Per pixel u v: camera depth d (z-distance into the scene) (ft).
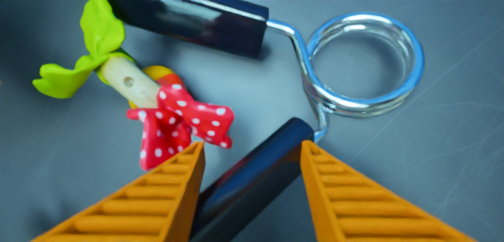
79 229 0.289
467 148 0.644
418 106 0.657
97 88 0.742
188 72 0.717
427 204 0.649
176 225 0.295
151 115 0.438
